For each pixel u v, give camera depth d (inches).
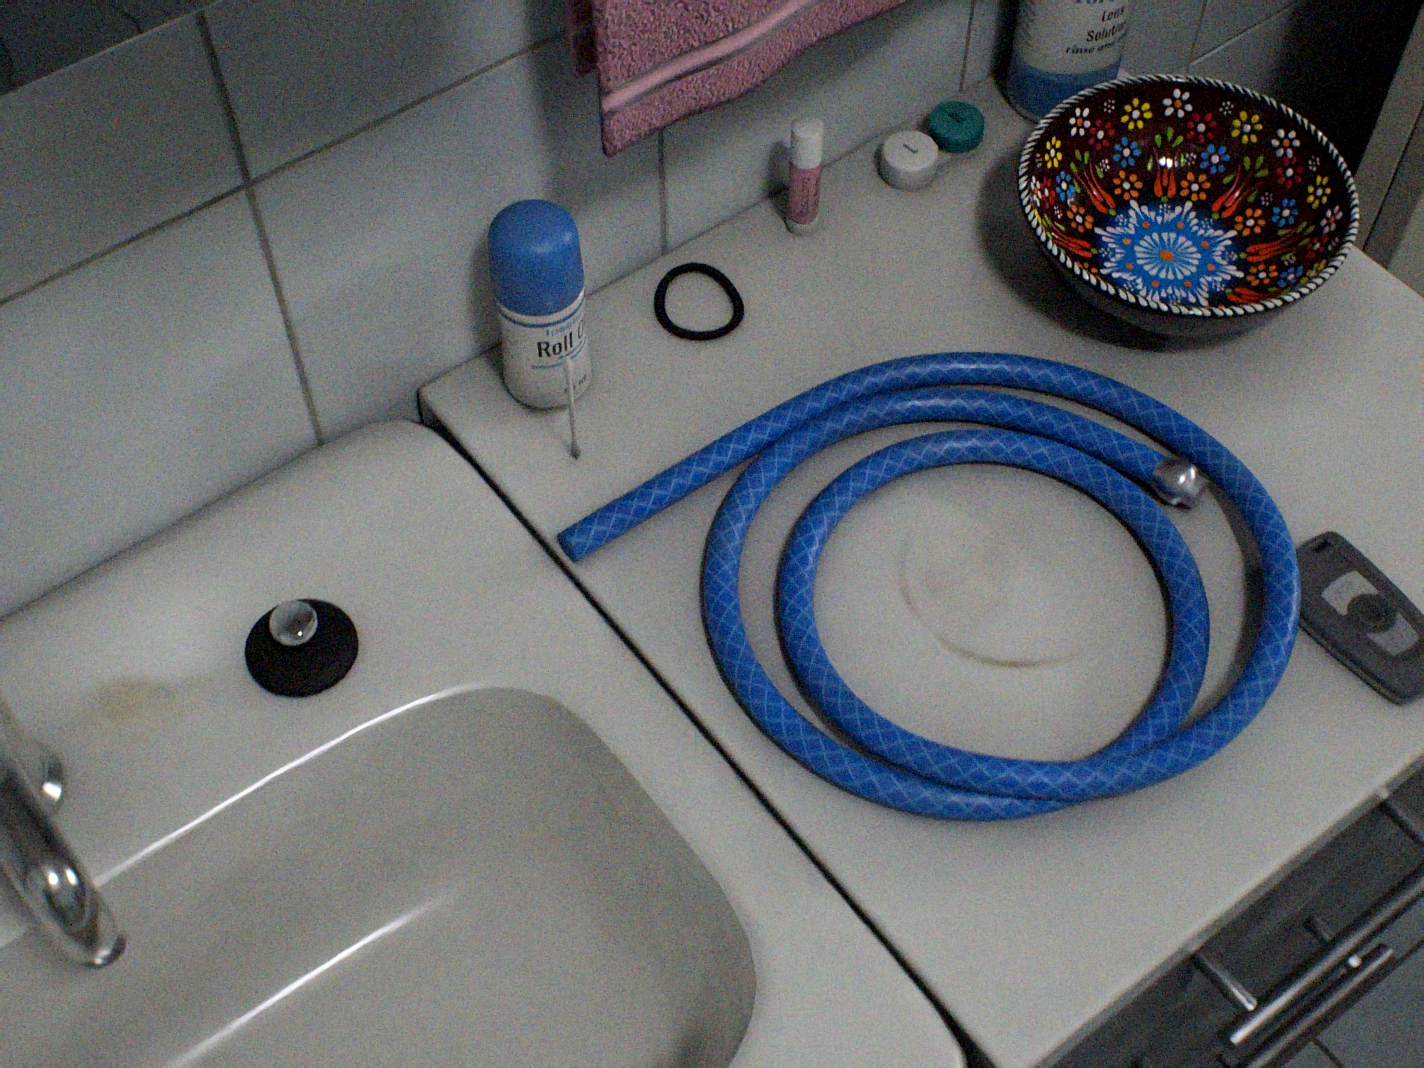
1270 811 29.92
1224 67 46.60
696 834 29.68
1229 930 34.19
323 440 34.42
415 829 33.51
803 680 30.76
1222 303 35.36
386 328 33.34
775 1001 28.09
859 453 34.04
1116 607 32.14
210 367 31.21
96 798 29.96
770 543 32.88
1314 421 34.51
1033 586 32.38
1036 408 33.87
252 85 27.74
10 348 28.26
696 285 36.39
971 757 29.19
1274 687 30.29
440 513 33.22
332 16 27.81
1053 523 33.15
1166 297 35.56
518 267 31.49
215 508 33.26
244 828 30.66
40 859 25.28
